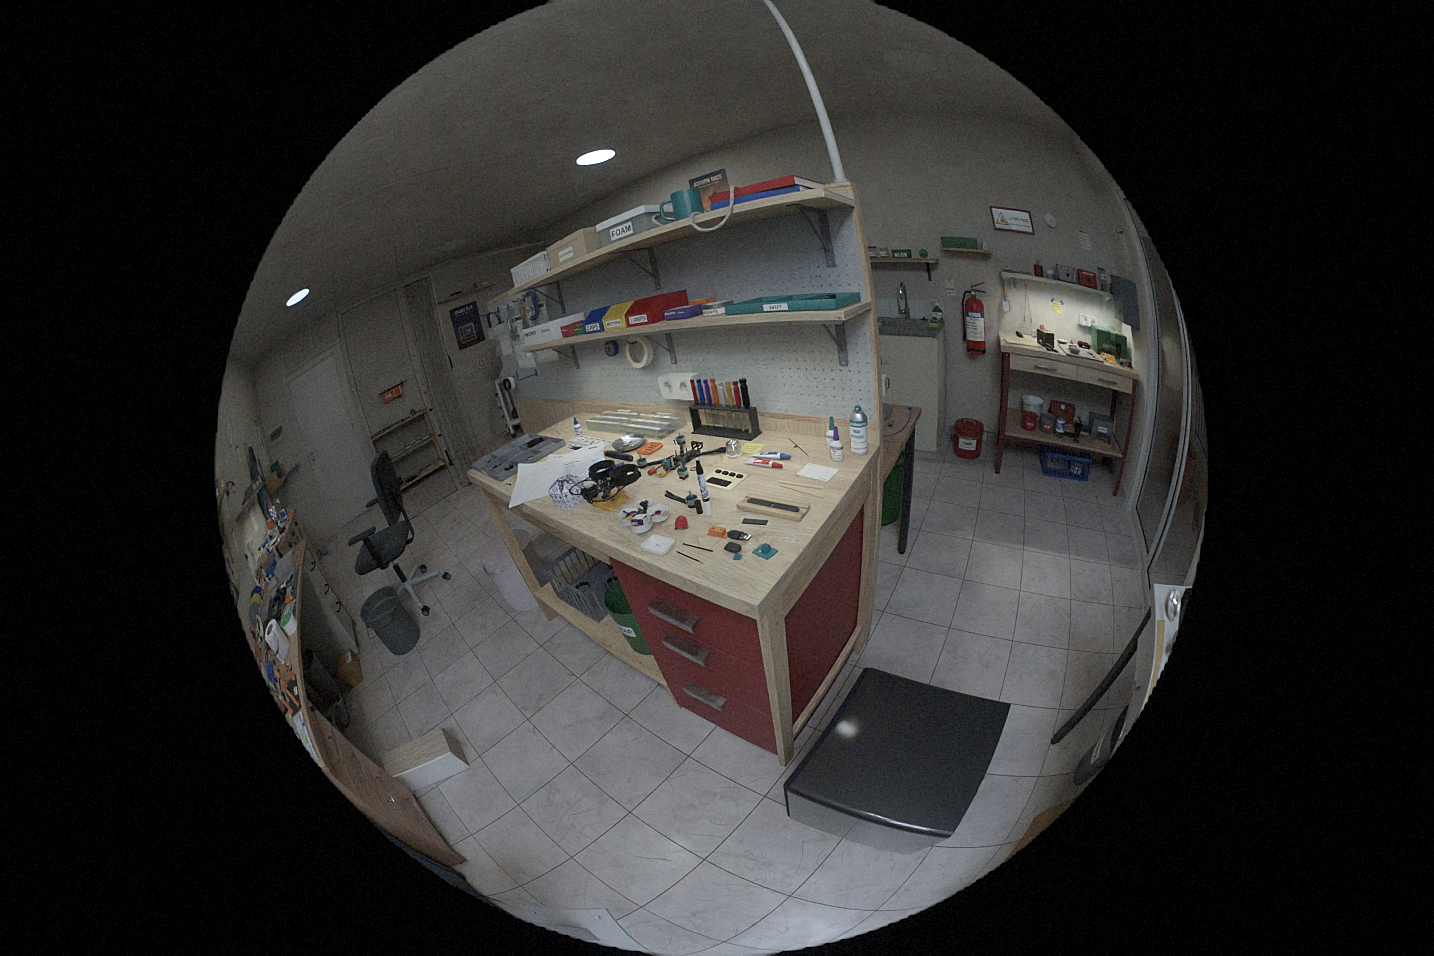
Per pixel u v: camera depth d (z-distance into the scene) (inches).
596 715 51.37
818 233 31.66
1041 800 17.63
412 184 56.37
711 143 101.97
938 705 28.54
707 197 120.07
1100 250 49.71
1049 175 48.74
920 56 29.08
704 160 112.16
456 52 12.50
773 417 47.68
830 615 40.82
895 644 53.83
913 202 83.33
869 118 74.11
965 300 89.06
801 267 36.63
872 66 42.08
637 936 13.68
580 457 52.04
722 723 43.57
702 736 46.59
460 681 57.34
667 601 34.34
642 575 34.84
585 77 42.81
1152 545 36.01
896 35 23.63
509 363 83.51
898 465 73.25
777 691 30.71
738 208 29.32
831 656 45.23
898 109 65.60
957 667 46.07
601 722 50.12
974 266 82.28
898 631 55.90
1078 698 29.47
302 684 19.58
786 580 27.19
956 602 57.16
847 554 41.25
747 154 102.90
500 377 177.64
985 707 26.01
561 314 63.43
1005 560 61.30
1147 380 42.42
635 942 11.59
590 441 55.96
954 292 89.52
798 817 29.77
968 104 47.00
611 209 146.27
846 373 39.44
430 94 22.91
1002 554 62.92
